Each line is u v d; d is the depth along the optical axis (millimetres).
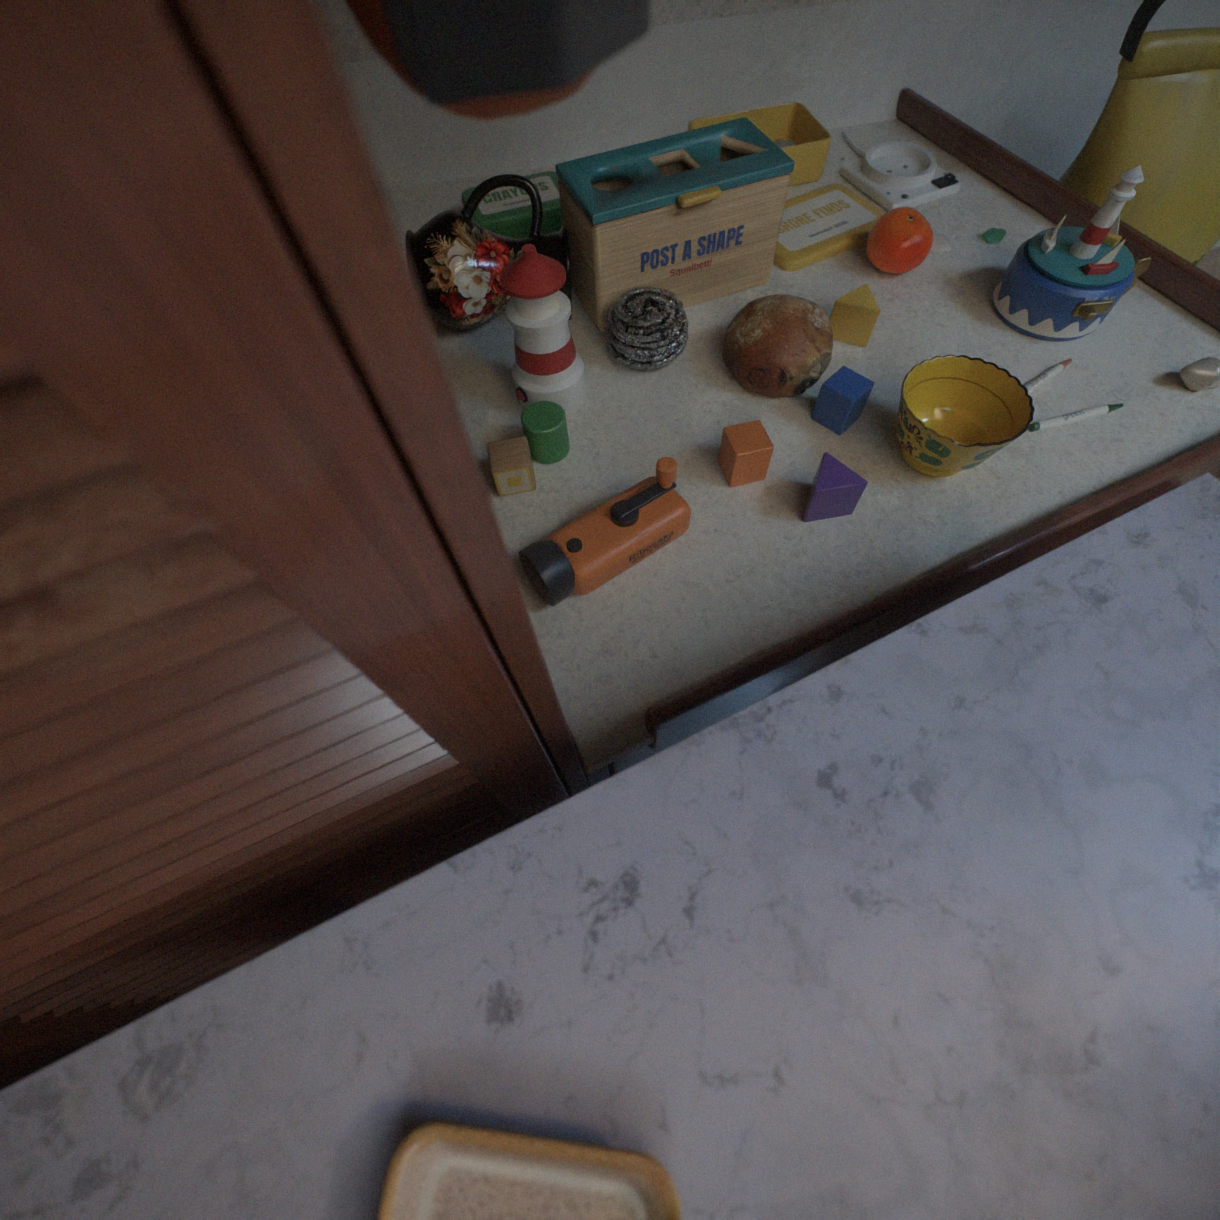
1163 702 271
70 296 88
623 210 506
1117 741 263
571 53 134
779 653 406
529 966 229
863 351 580
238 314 100
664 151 545
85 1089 215
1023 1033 215
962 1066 211
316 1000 226
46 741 168
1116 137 620
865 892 238
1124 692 273
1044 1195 196
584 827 252
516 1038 218
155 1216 199
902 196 680
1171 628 288
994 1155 200
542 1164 195
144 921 302
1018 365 566
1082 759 260
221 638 161
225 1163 205
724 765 263
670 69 711
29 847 199
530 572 438
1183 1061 211
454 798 367
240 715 195
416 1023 221
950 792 255
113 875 251
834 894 238
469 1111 209
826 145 686
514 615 221
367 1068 216
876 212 670
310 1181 202
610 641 441
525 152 743
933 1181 198
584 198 512
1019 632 289
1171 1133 202
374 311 110
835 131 777
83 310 90
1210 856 241
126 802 205
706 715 424
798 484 505
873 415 540
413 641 204
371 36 151
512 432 542
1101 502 458
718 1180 199
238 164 85
